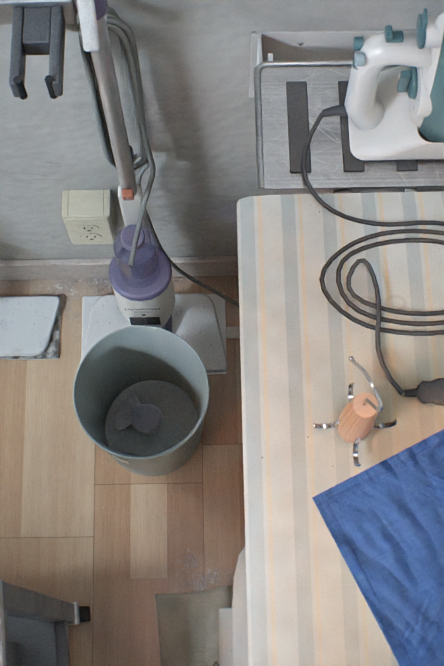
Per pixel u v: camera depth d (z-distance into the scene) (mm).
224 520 2003
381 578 1106
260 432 1162
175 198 1825
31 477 2027
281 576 1109
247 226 1244
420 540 1119
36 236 1972
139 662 1917
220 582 1965
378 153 1248
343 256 1226
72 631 1934
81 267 2097
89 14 1099
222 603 1920
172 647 1923
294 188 1261
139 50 1378
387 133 1245
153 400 2073
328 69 1313
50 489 2019
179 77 1445
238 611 1462
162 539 1991
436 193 1259
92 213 1767
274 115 1291
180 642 1926
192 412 2066
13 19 1244
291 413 1166
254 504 1139
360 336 1195
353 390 1174
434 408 1168
